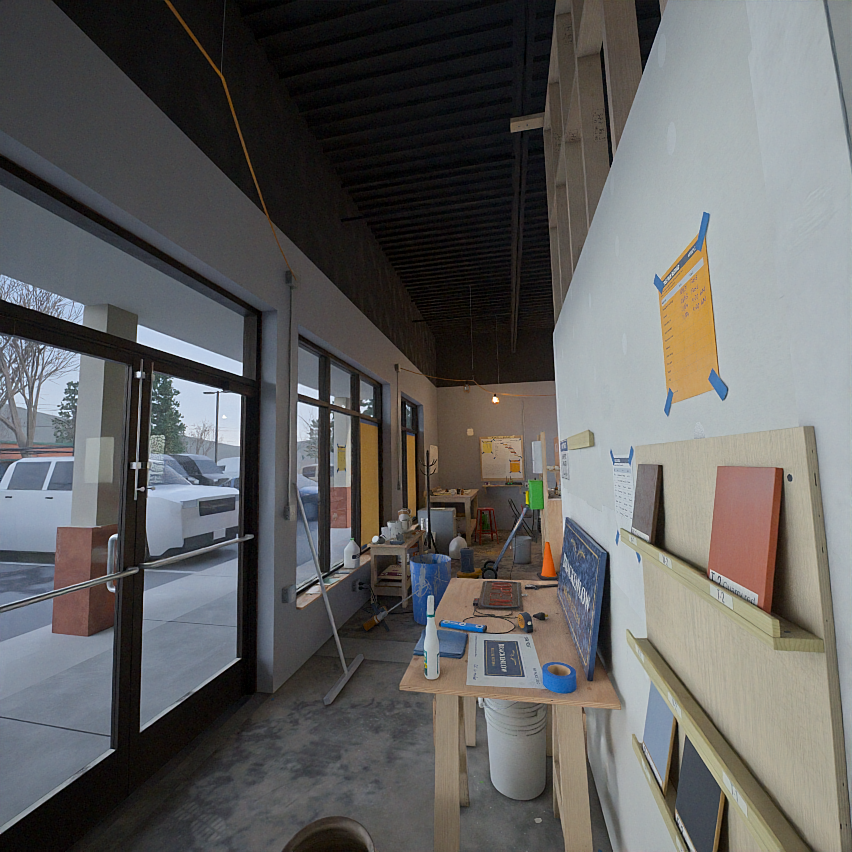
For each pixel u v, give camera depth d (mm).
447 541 6728
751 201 534
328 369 4014
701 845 655
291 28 2667
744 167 545
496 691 1337
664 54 776
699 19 638
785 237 472
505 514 8869
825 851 421
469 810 1714
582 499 1902
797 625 459
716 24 590
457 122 3501
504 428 9039
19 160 1419
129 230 1873
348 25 2685
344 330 4112
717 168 613
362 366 4640
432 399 8878
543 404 8910
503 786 1792
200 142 2189
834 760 409
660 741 858
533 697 1300
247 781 1896
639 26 2686
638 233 981
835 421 411
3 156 1397
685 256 733
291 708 2478
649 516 875
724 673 629
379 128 3502
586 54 1626
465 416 9244
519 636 1755
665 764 820
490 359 9242
